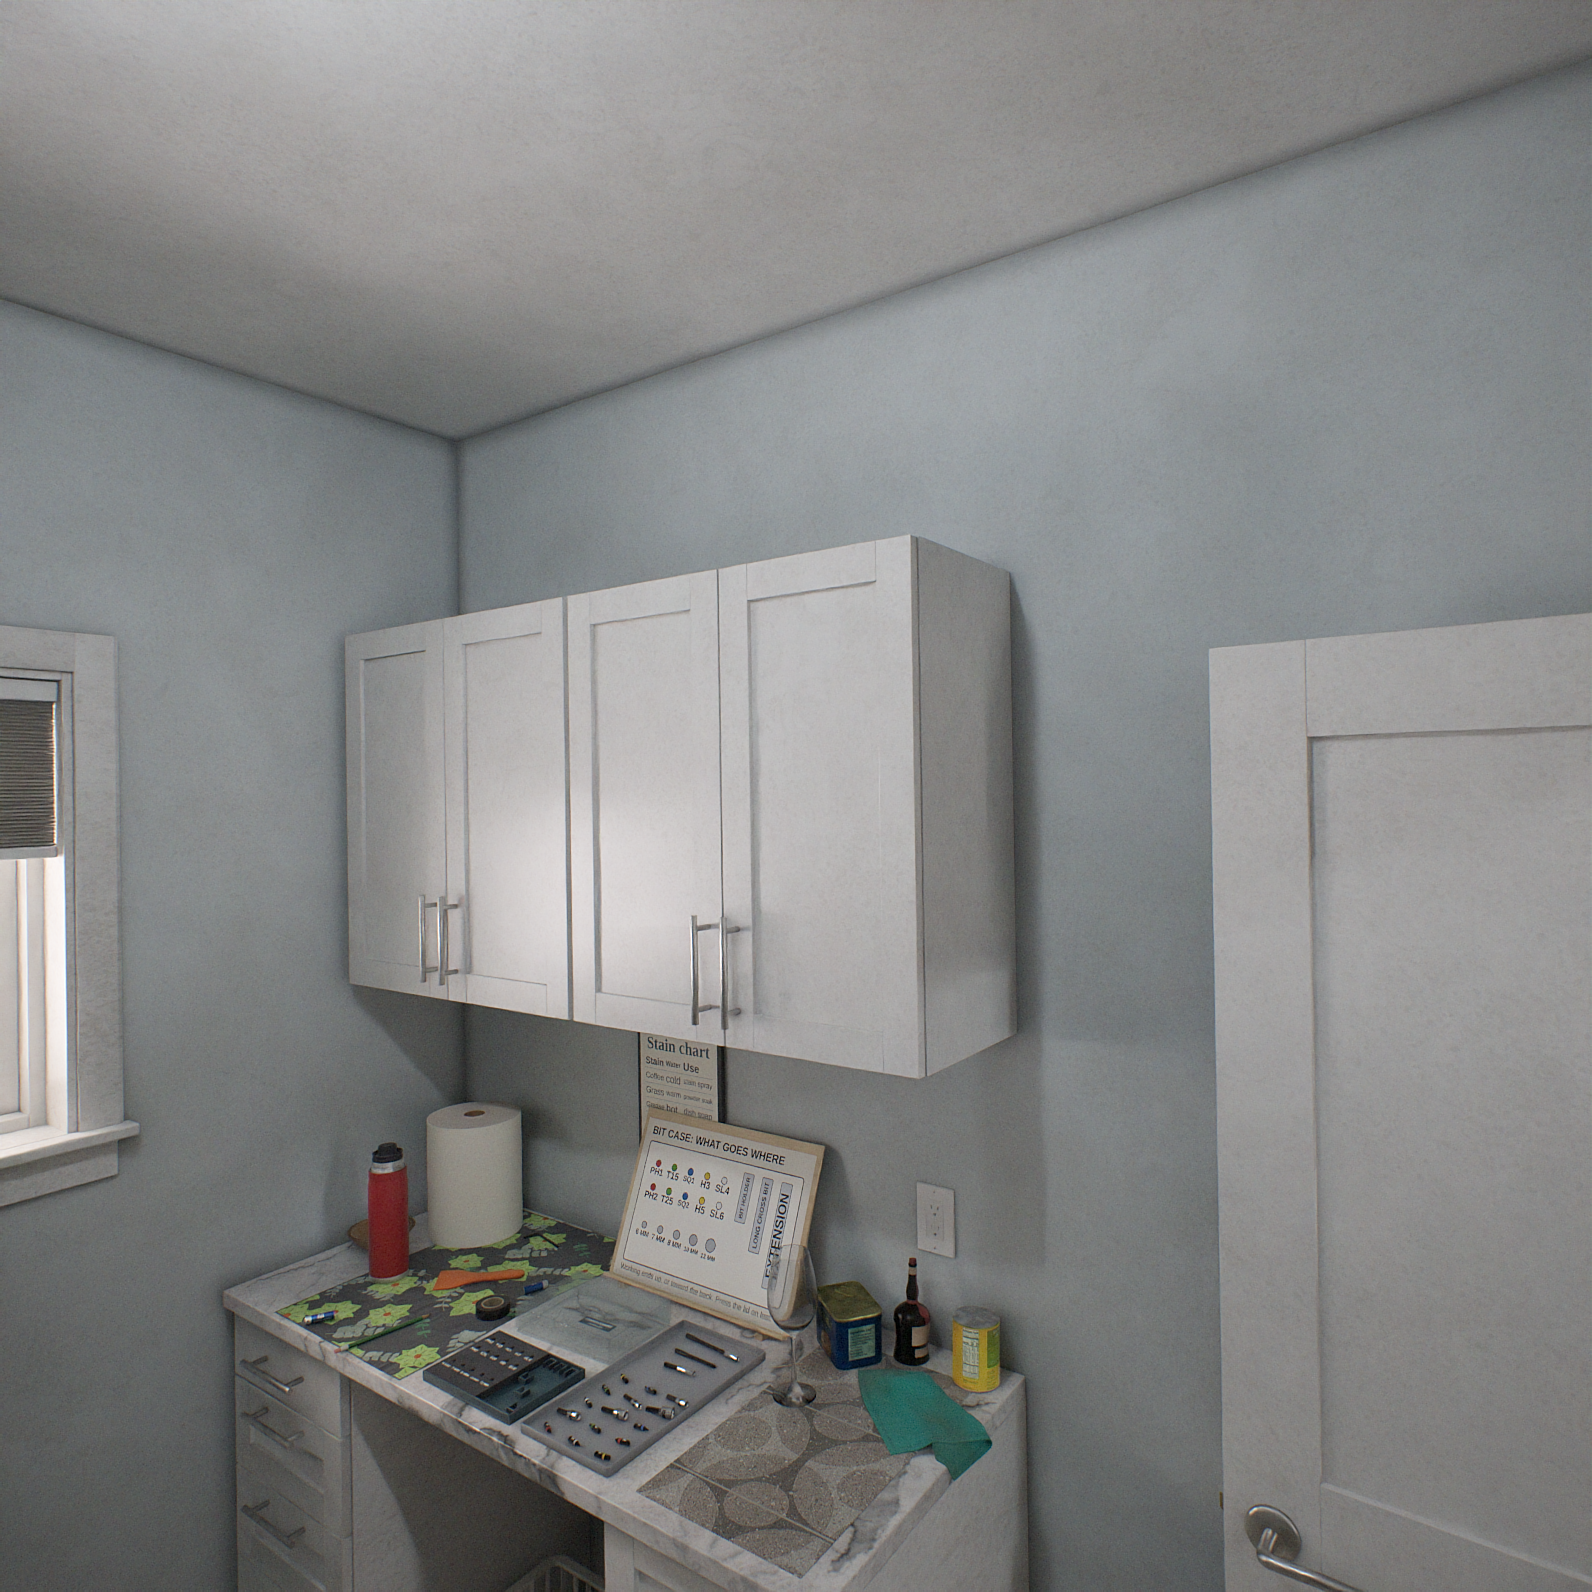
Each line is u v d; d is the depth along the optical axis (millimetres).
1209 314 1514
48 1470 1821
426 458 2476
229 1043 2083
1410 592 1369
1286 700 1284
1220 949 1334
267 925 2149
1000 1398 1628
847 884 1506
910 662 1433
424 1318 1900
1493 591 1316
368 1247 2061
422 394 2241
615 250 1662
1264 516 1472
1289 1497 1287
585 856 1813
